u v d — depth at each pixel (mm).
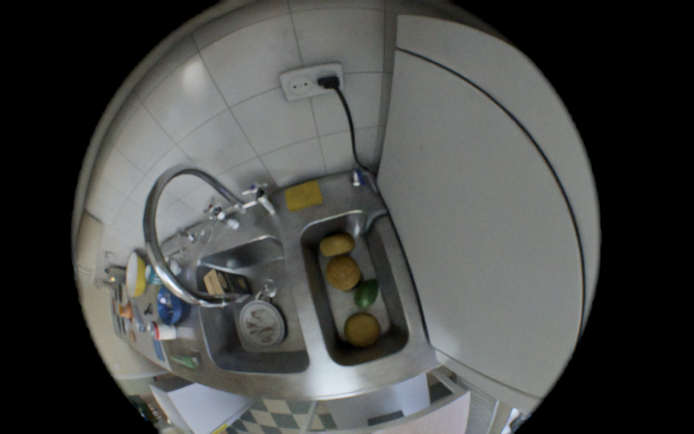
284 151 356
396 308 405
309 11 63
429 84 111
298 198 427
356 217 469
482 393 398
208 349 342
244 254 505
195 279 418
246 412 845
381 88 240
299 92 205
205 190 367
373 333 412
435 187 196
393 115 221
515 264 87
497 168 88
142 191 229
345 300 514
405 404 689
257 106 224
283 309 546
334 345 402
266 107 233
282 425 803
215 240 453
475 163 112
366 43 138
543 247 53
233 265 567
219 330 432
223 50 86
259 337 505
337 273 480
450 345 213
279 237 435
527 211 67
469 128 99
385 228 418
